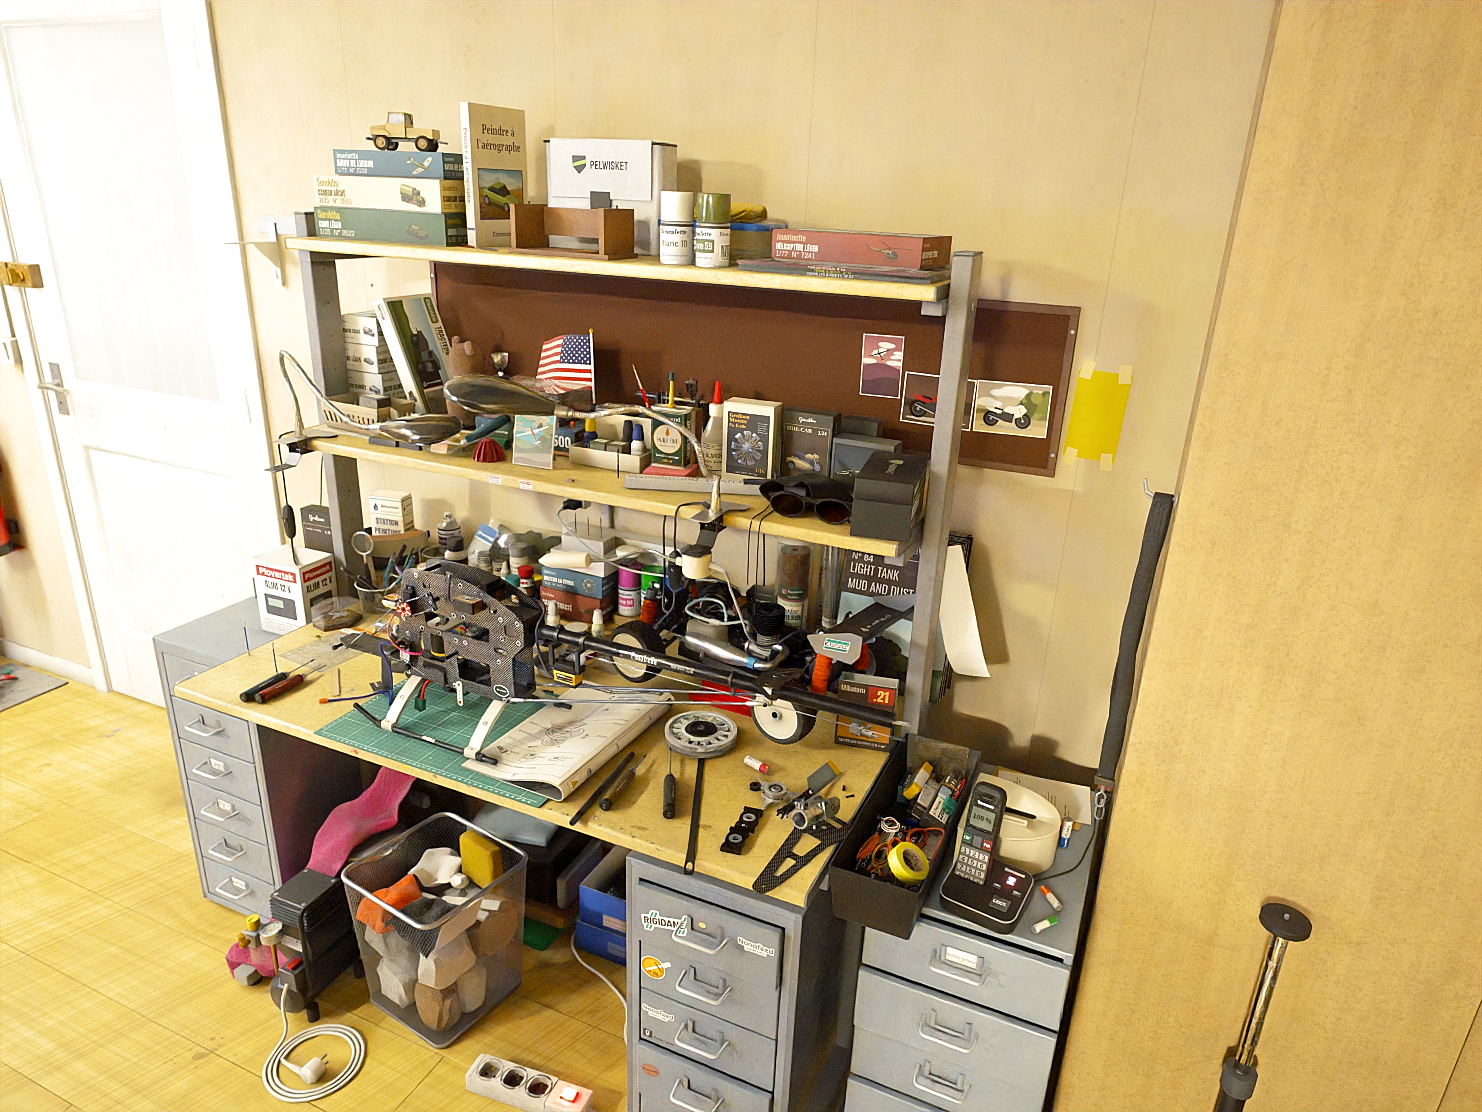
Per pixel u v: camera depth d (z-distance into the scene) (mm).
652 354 1953
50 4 2351
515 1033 1973
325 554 2067
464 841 2015
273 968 2052
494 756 1557
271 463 2517
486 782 1497
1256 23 1390
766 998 1406
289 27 2081
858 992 1419
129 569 2944
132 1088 1823
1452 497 1154
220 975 2086
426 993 1924
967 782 1493
